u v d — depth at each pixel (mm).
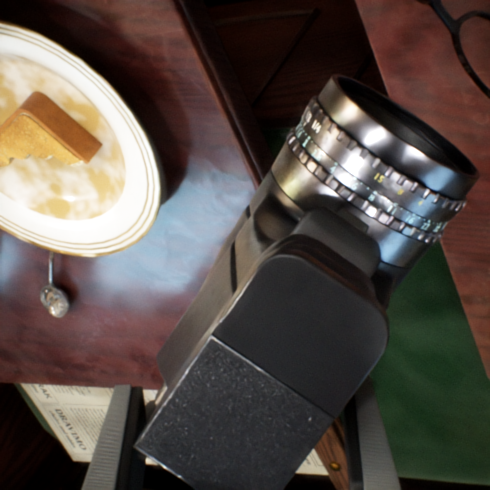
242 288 215
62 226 920
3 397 1629
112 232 899
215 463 223
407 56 725
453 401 1246
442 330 1188
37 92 854
